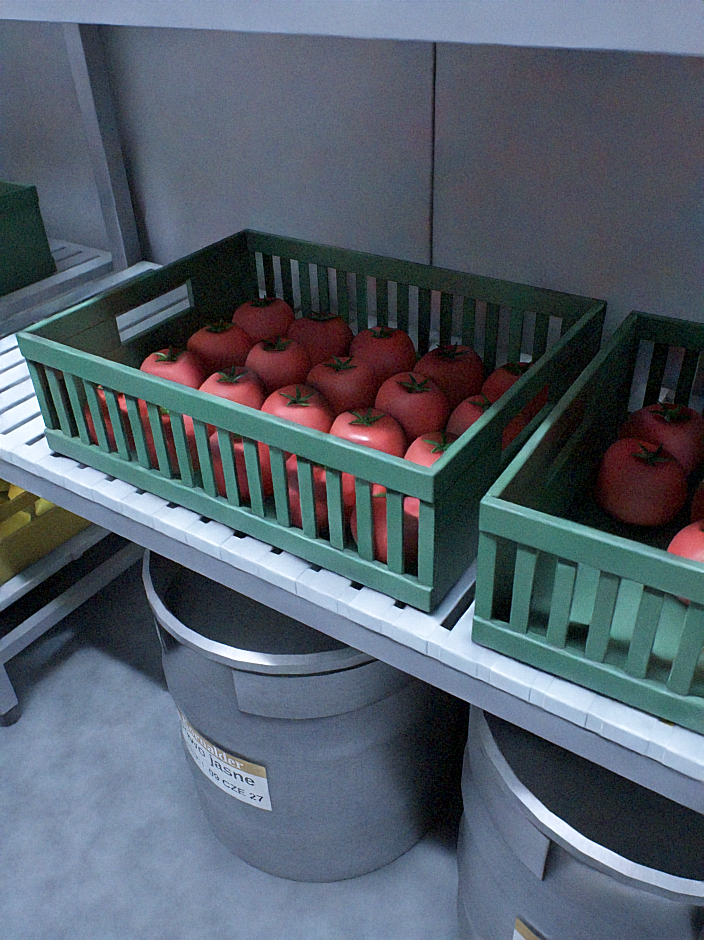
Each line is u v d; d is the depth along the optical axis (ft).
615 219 2.526
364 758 2.893
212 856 3.397
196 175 3.413
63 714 4.026
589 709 1.624
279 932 3.136
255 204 3.311
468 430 1.747
